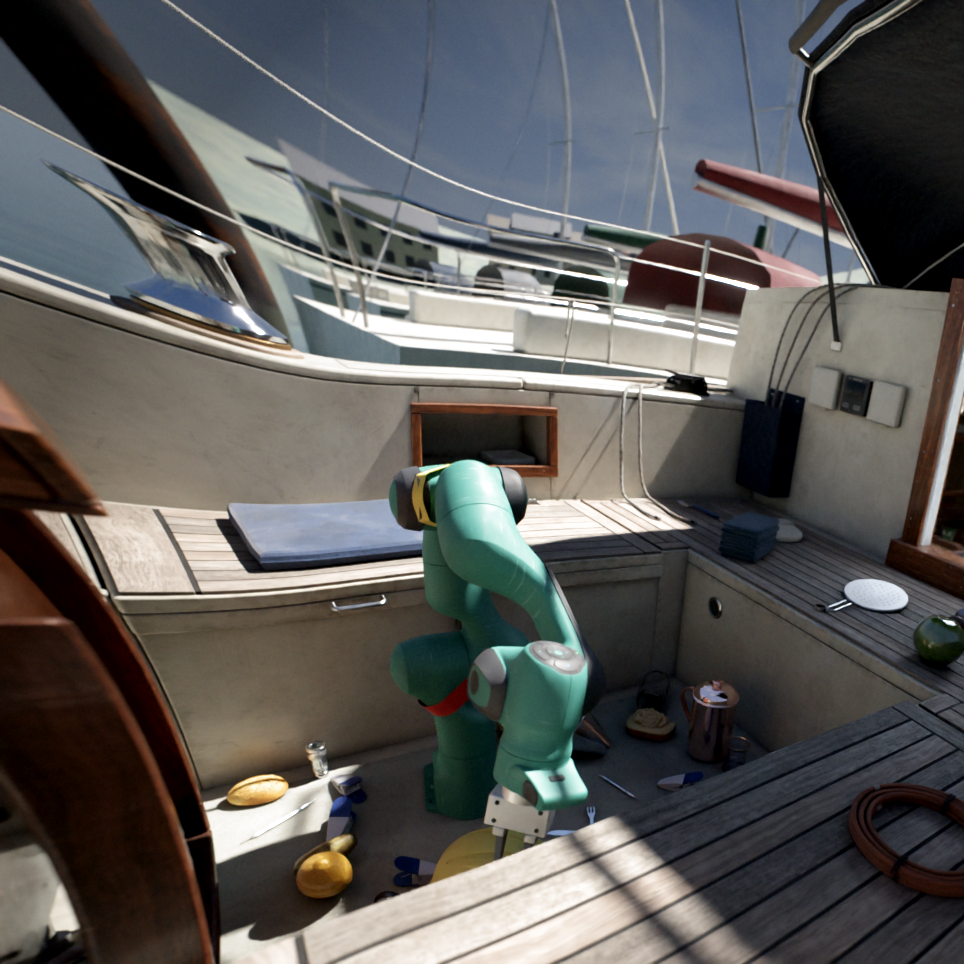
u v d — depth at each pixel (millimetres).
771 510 2447
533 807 819
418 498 942
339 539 1271
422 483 941
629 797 1447
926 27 1286
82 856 662
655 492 2237
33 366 1278
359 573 1247
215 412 1363
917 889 779
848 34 1332
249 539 1209
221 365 1353
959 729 1176
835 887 760
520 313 3483
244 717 1184
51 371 1284
